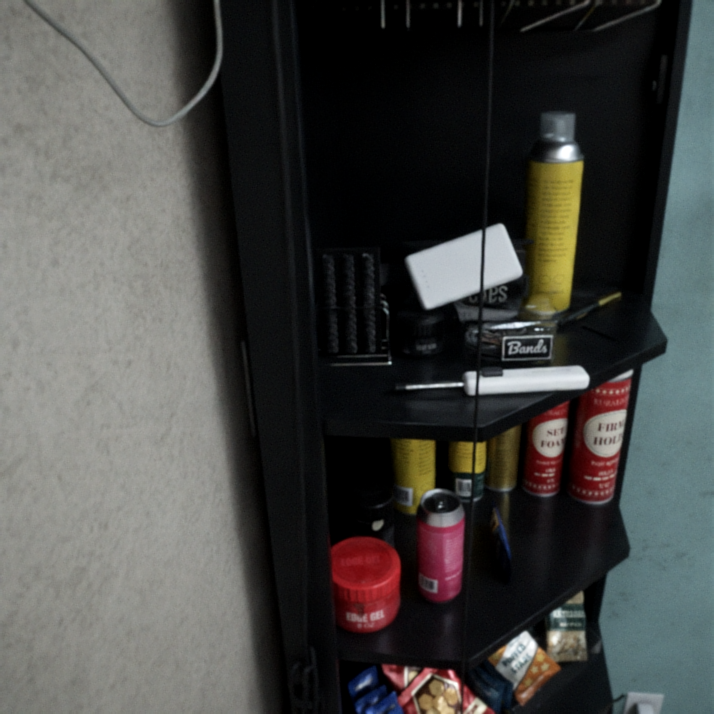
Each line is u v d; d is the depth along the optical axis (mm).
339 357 752
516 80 857
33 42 348
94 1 403
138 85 463
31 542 365
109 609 450
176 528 557
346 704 1024
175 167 529
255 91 506
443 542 772
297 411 589
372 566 783
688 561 1183
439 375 707
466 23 838
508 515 966
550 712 997
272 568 850
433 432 625
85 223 407
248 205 544
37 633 371
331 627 730
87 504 421
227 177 644
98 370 429
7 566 345
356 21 856
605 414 916
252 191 539
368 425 632
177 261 541
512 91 863
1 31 323
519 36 834
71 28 381
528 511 972
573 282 946
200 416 601
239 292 691
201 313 594
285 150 496
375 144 918
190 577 589
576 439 960
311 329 582
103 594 442
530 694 1004
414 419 630
